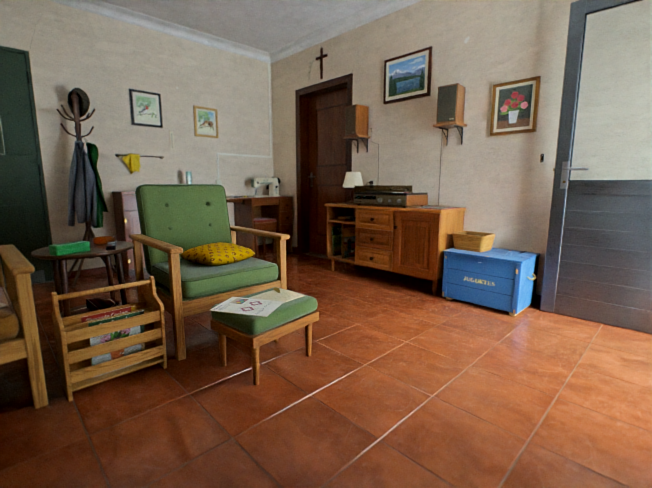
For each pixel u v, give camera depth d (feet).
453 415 4.612
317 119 14.616
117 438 4.190
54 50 10.433
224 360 5.839
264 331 5.284
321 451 3.989
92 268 11.732
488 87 9.215
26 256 10.528
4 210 10.068
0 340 4.371
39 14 10.105
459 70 9.706
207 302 6.293
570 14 7.370
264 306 5.584
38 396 4.731
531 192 8.765
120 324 5.225
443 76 10.051
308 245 15.805
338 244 12.486
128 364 5.367
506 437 4.205
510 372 5.668
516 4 8.537
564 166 7.748
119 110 11.786
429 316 8.093
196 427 4.384
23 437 4.197
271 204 14.785
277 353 6.319
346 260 11.723
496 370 5.730
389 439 4.178
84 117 11.136
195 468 3.749
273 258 14.482
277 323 5.373
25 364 5.911
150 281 5.761
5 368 5.780
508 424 4.436
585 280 7.755
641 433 4.260
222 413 4.654
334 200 14.429
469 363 5.958
